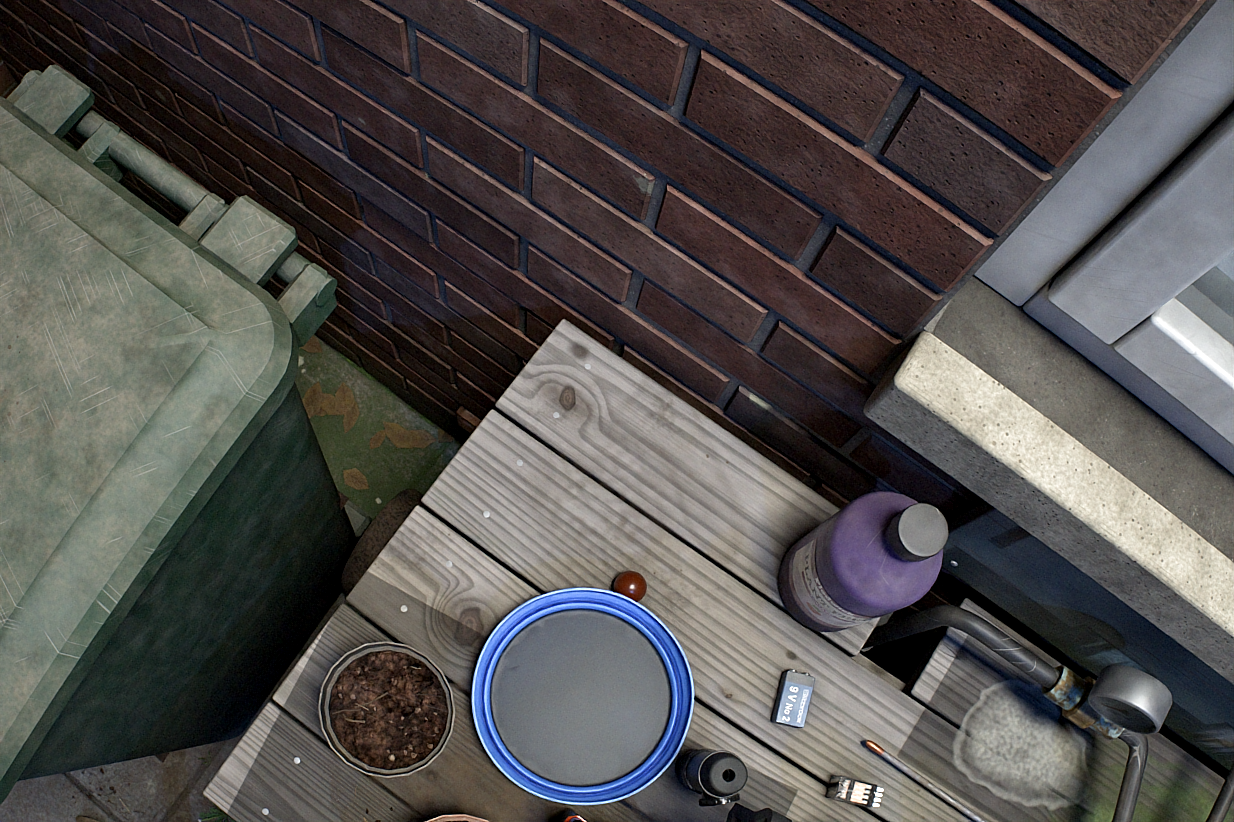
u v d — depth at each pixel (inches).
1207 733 32.71
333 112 37.45
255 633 50.37
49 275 30.43
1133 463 25.68
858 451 34.13
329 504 49.57
